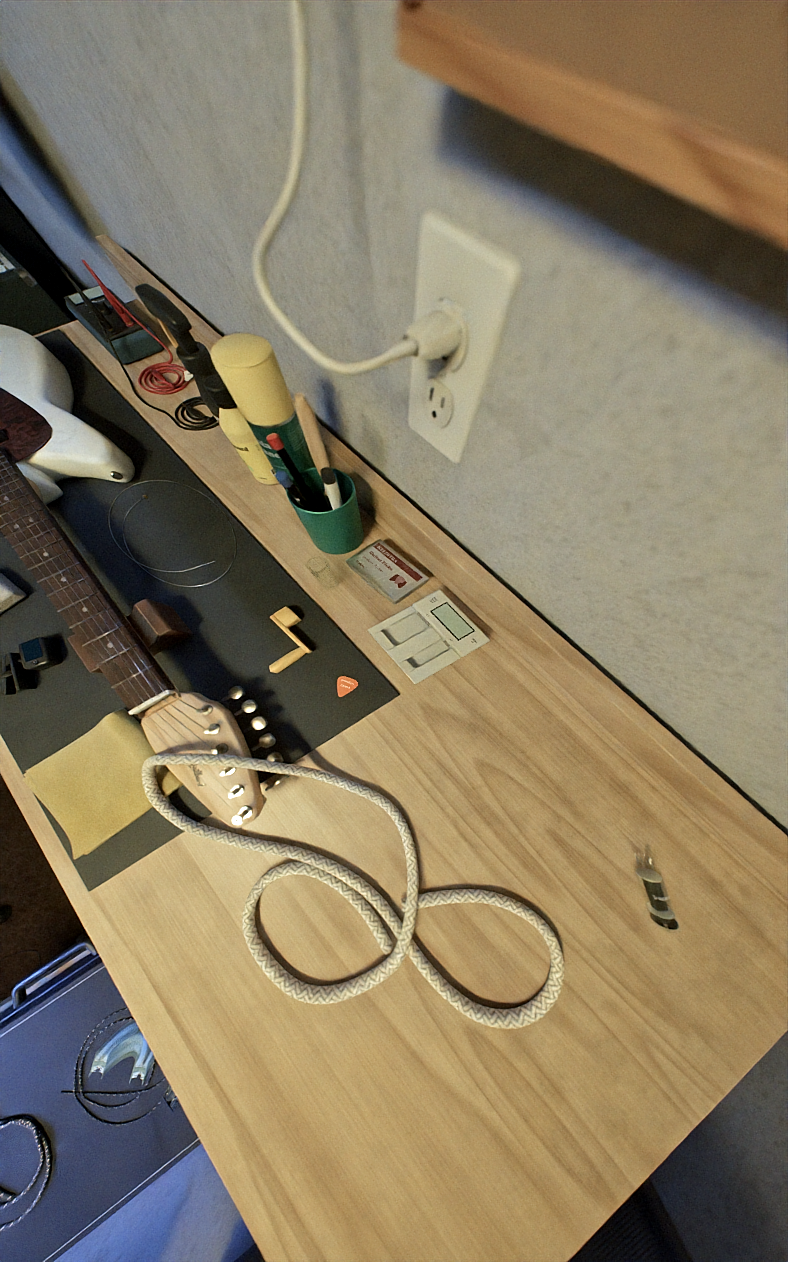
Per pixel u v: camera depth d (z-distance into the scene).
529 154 0.098
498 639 0.338
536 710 0.317
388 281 0.167
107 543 0.366
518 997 0.254
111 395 0.431
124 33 0.183
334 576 0.359
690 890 0.275
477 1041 0.246
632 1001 0.253
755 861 0.260
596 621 0.240
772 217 0.064
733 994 0.255
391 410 0.246
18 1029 0.494
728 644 0.168
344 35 0.111
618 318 0.110
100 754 0.296
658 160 0.069
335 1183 0.225
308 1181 0.225
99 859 0.277
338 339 0.234
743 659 0.168
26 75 0.308
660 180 0.071
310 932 0.266
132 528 0.372
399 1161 0.228
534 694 0.322
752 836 0.235
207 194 0.229
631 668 0.249
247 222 0.218
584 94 0.070
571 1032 0.248
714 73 0.060
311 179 0.159
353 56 0.113
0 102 0.414
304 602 0.346
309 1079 0.240
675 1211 0.239
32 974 0.569
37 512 0.311
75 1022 0.496
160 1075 0.479
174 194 0.261
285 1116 0.234
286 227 0.195
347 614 0.346
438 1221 0.220
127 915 0.269
